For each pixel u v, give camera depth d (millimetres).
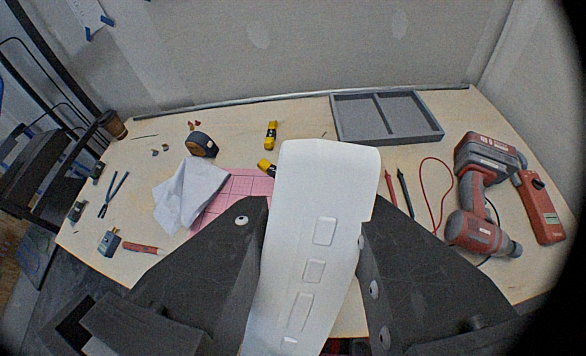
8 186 396
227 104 645
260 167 427
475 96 408
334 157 69
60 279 1078
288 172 74
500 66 332
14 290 757
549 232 120
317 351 62
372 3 373
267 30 477
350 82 563
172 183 421
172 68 599
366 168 66
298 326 64
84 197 518
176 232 376
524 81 258
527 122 263
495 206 219
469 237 181
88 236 404
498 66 340
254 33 487
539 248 130
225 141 537
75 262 1198
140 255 349
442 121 392
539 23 174
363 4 380
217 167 457
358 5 385
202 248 64
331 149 71
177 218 389
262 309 71
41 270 412
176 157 541
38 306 870
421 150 361
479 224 182
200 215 392
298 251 69
